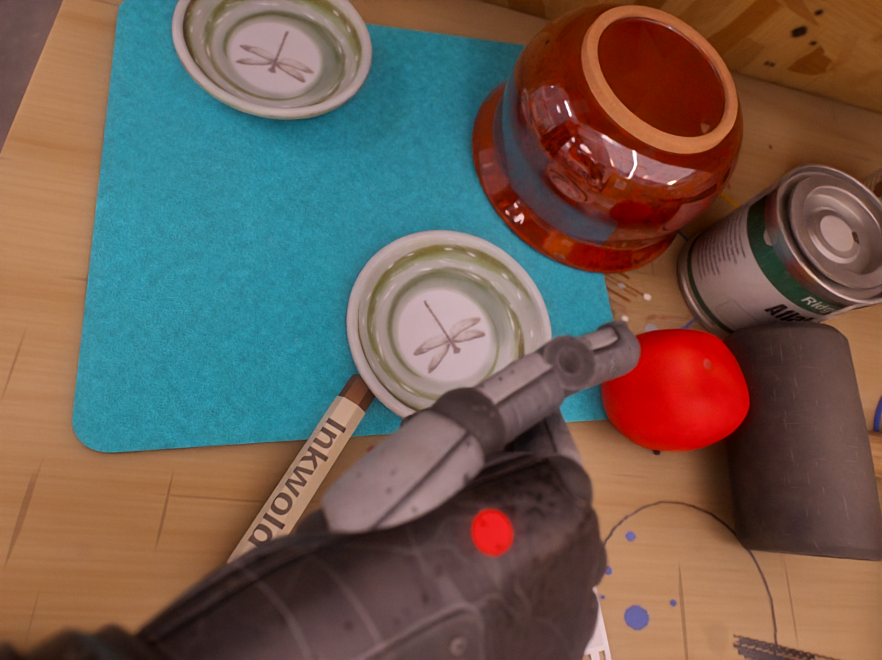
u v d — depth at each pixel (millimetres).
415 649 88
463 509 102
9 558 201
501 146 290
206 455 229
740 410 238
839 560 290
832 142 404
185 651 82
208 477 227
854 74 402
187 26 269
